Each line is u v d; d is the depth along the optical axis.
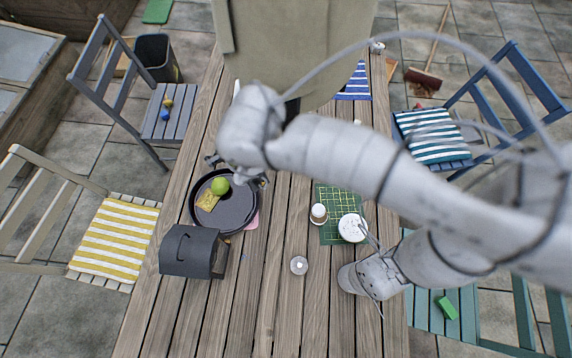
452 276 0.321
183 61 2.267
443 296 1.039
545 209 0.172
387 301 0.799
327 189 0.956
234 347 0.744
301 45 0.369
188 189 0.968
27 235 1.605
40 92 1.802
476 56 0.187
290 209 0.924
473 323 1.023
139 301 0.793
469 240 0.197
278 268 0.838
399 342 0.753
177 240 0.638
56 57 1.891
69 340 1.370
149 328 0.762
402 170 0.207
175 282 0.817
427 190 0.197
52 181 1.763
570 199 0.167
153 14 2.496
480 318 1.431
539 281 0.192
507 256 0.186
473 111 2.056
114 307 1.438
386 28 2.481
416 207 0.207
